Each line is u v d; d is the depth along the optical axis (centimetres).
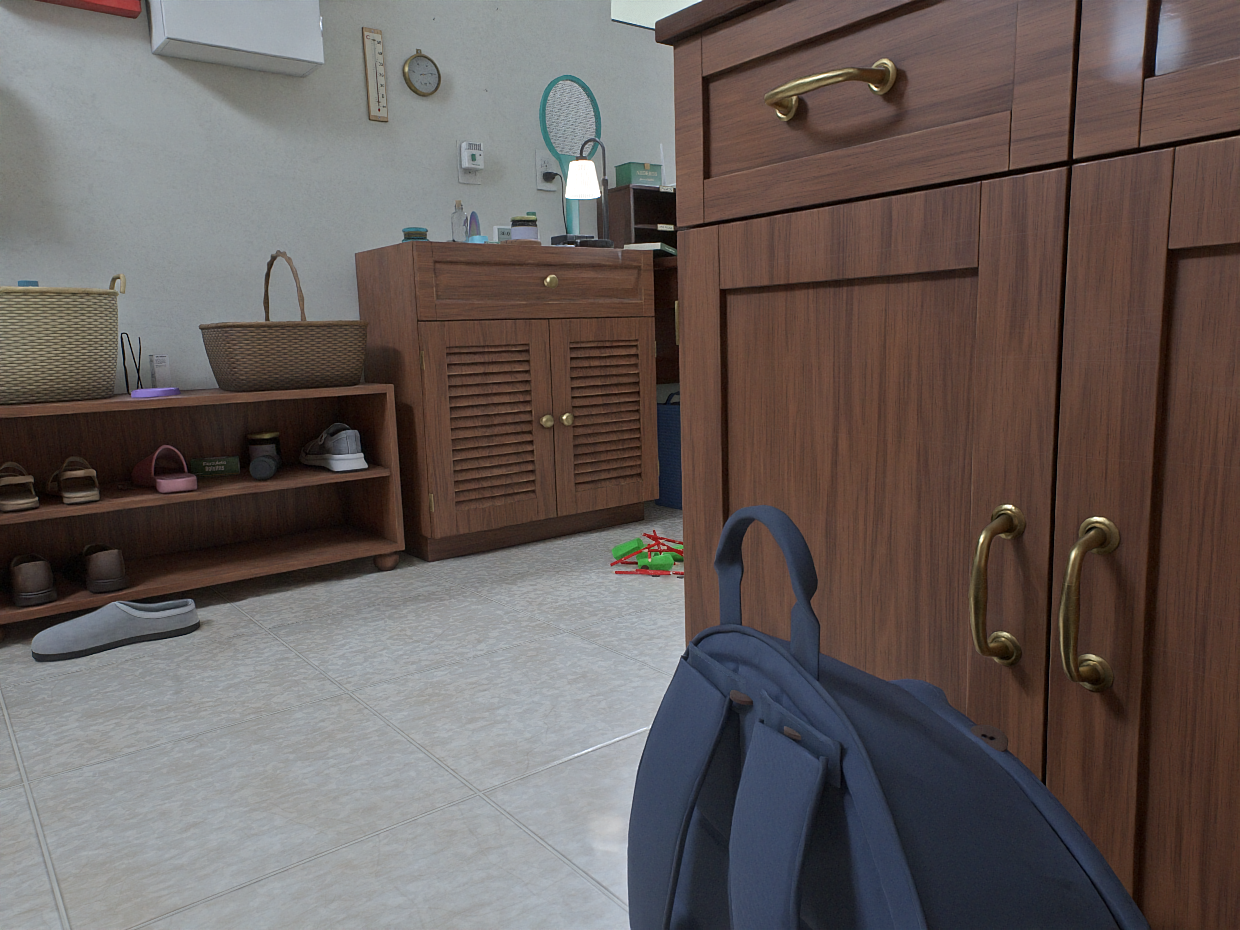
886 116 70.9
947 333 68.9
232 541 224.7
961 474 69.3
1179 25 54.9
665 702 54.3
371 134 238.1
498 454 229.4
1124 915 42.9
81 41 198.0
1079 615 59.1
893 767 41.0
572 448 241.7
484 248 219.7
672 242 293.8
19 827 108.3
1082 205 59.4
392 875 95.3
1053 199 60.8
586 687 143.1
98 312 182.8
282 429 229.3
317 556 207.3
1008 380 64.7
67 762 124.4
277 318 228.0
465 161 251.9
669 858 52.0
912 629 74.5
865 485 76.5
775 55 78.8
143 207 207.9
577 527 252.7
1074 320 60.6
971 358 67.6
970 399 68.0
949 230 67.0
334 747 125.4
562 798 109.5
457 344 217.8
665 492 286.1
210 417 218.7
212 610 191.7
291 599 197.7
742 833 44.5
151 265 209.9
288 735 129.7
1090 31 58.0
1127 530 59.6
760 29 78.8
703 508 91.7
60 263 199.3
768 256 81.0
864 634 78.5
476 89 255.1
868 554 77.1
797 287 79.8
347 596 198.4
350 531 233.1
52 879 97.6
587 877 93.7
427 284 211.6
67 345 178.7
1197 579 57.5
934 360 70.0
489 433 226.0
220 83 215.1
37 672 159.2
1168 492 58.1
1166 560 58.7
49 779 119.8
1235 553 55.7
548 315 232.9
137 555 212.2
